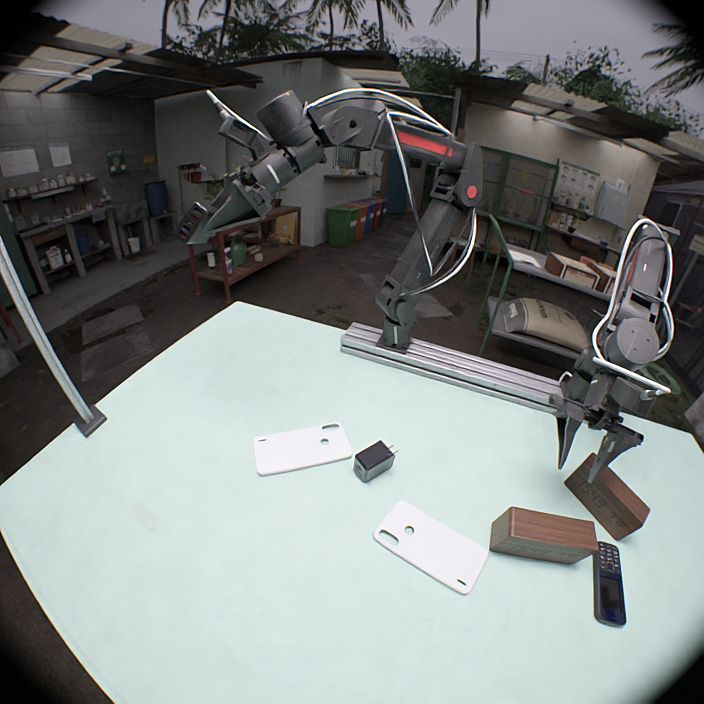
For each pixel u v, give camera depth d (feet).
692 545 0.836
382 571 0.987
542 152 10.167
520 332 5.884
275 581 0.916
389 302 1.836
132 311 7.220
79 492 1.018
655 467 1.311
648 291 0.977
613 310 1.060
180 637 0.654
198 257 11.208
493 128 10.502
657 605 0.664
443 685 0.594
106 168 9.922
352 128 1.131
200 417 1.586
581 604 0.760
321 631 0.766
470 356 2.078
